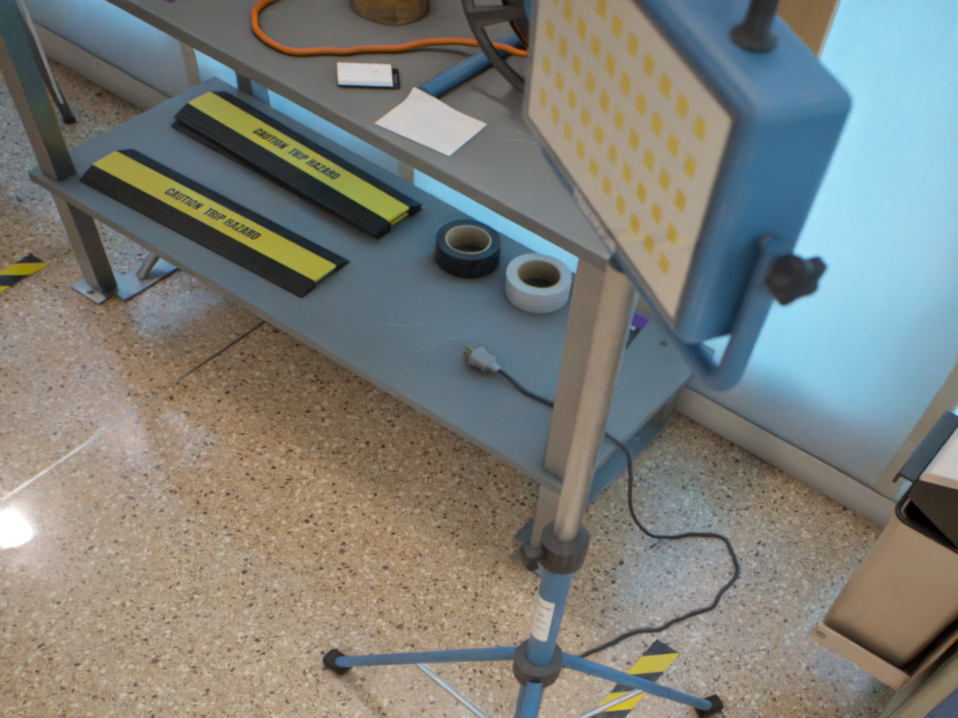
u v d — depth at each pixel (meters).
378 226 1.937
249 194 1.974
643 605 1.960
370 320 1.848
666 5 0.521
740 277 0.582
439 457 2.077
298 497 1.981
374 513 1.986
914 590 1.375
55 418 2.000
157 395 2.062
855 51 1.455
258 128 2.024
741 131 0.495
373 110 1.353
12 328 2.100
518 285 1.878
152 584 1.843
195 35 1.385
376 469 2.040
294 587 1.879
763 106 0.485
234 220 1.907
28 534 1.861
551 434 1.637
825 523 2.123
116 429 2.006
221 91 2.082
